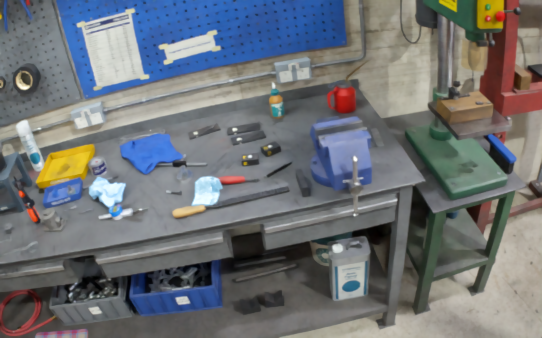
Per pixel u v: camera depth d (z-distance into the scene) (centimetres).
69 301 198.5
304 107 185.7
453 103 147.1
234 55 174.0
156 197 150.1
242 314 192.5
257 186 147.8
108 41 159.9
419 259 190.5
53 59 158.8
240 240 230.4
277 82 187.2
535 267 203.3
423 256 177.4
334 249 177.0
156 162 163.2
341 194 139.1
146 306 191.7
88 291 205.0
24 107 168.1
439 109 152.1
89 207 150.6
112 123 184.9
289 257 216.7
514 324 179.4
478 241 192.1
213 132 179.2
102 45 160.4
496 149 165.4
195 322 191.4
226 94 186.7
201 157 165.9
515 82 167.0
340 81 172.1
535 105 170.0
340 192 139.9
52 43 154.5
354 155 127.8
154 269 147.3
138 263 144.5
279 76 180.4
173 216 141.1
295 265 209.3
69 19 150.4
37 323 195.4
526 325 176.8
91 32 156.0
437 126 176.9
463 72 197.3
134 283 193.4
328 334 197.8
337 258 175.3
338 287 185.9
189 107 187.4
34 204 142.8
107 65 166.0
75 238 138.0
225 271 214.5
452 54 155.1
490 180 153.6
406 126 197.6
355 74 190.4
